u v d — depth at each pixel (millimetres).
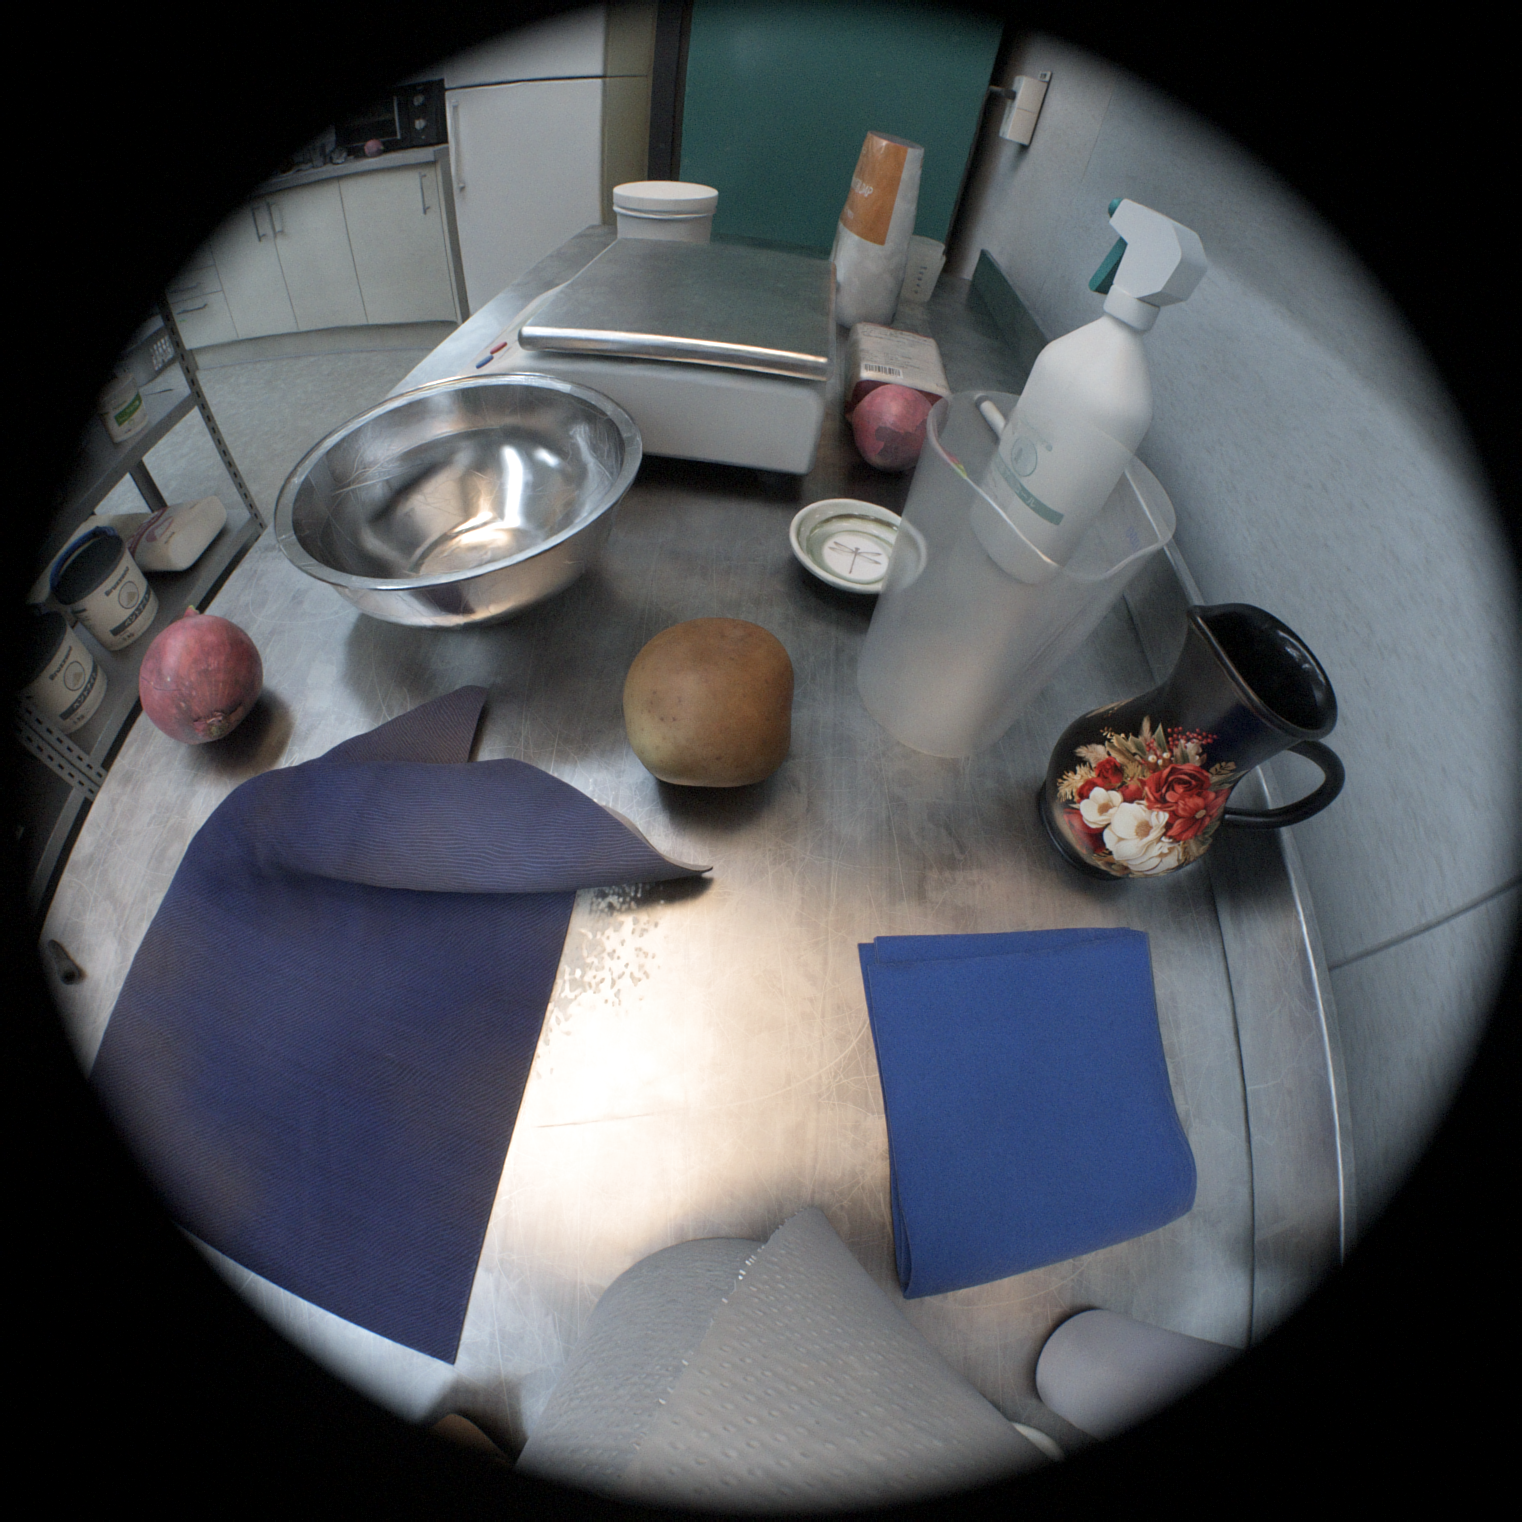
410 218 1689
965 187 1129
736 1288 96
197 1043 202
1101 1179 217
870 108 833
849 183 970
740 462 441
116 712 1049
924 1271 191
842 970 274
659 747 265
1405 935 221
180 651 235
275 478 1676
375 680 322
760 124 876
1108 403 315
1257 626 231
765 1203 217
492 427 381
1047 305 720
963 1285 194
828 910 289
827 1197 221
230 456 1275
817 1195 221
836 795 323
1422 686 228
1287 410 322
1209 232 374
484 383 358
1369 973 238
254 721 296
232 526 1398
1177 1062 265
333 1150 197
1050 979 271
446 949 251
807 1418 54
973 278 894
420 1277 177
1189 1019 278
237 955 228
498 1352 168
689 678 263
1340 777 220
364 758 288
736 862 296
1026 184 776
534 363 377
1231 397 380
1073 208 624
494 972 250
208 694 247
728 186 989
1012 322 717
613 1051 242
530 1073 232
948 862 311
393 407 335
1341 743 283
